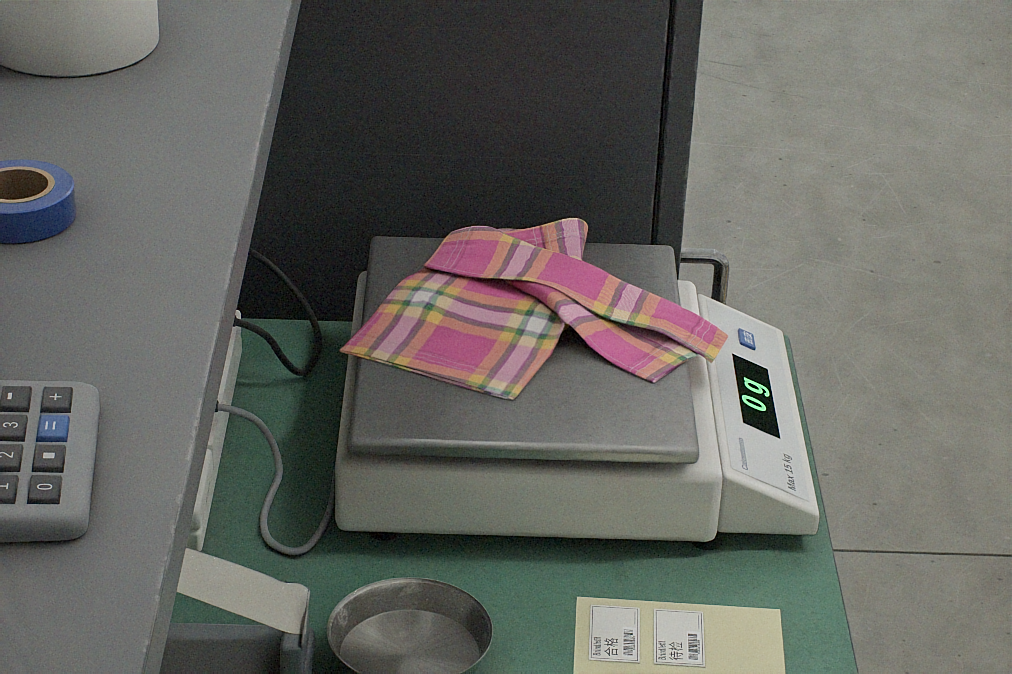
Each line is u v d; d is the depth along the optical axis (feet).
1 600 2.694
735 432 5.333
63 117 3.836
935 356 11.177
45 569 2.749
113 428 3.021
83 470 2.865
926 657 9.136
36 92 3.917
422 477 5.113
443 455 5.050
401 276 5.673
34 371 3.137
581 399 5.205
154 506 2.870
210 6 4.273
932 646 9.198
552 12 5.872
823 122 13.471
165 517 2.850
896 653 9.150
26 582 2.726
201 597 5.048
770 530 5.241
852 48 14.440
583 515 5.170
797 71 14.100
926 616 9.368
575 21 5.886
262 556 5.187
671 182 6.152
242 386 5.811
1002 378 11.020
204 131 3.809
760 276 11.816
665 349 5.395
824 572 5.211
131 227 3.508
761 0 15.081
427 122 6.047
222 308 3.306
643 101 6.012
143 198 3.592
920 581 9.575
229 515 5.321
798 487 5.264
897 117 13.567
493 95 6.003
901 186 12.775
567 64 5.953
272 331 6.054
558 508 5.160
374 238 5.843
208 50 4.098
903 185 12.787
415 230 6.229
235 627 4.838
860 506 10.036
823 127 13.411
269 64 4.054
